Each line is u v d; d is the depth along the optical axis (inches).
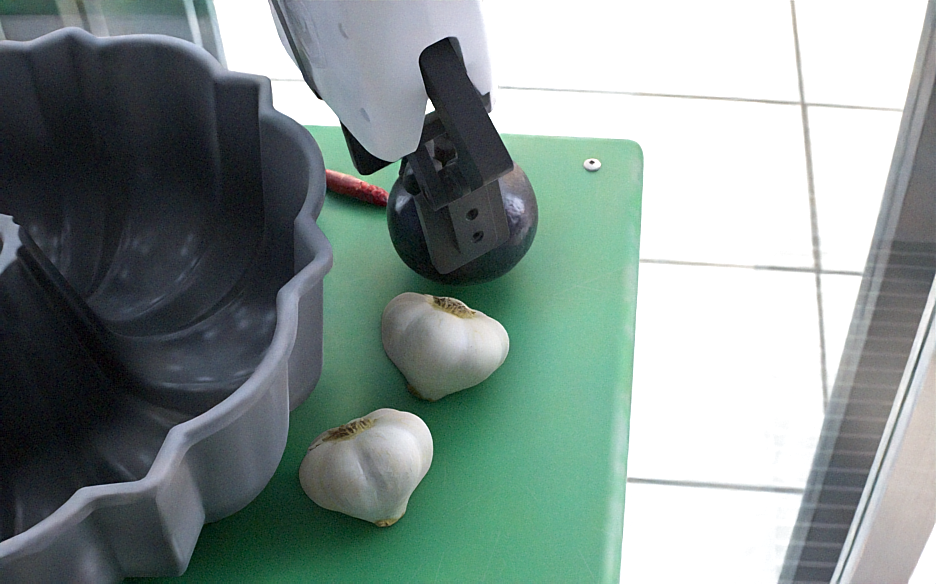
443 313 18.87
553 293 21.02
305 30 16.98
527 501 18.36
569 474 18.64
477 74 16.44
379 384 19.94
